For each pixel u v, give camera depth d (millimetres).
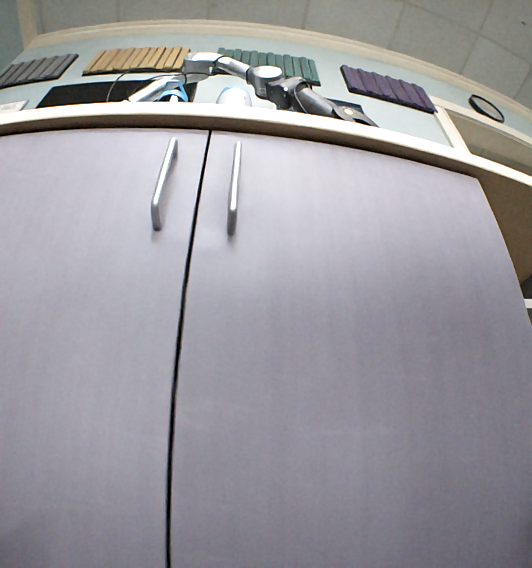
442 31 1756
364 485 305
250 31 1888
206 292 391
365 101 1626
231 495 288
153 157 486
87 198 435
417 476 312
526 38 1568
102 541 241
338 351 376
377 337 390
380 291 421
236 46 1792
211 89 1492
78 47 1706
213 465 301
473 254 479
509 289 457
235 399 337
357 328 393
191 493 284
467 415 352
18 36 1570
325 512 288
